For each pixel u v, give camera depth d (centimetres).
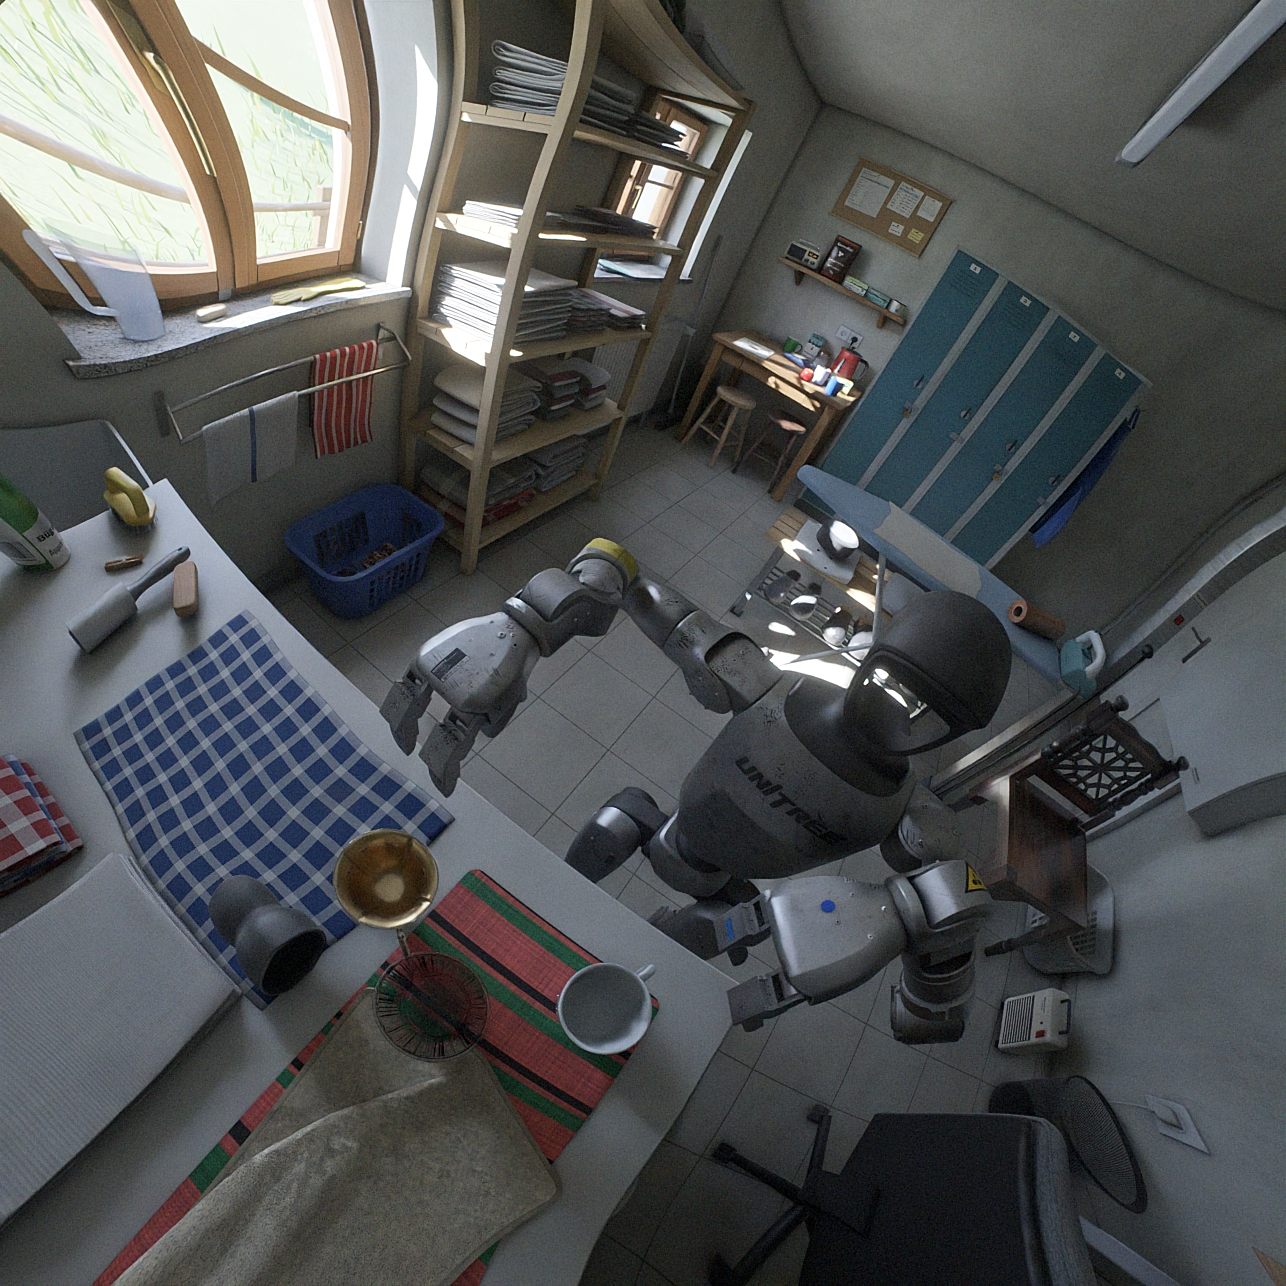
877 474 282.7
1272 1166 91.5
